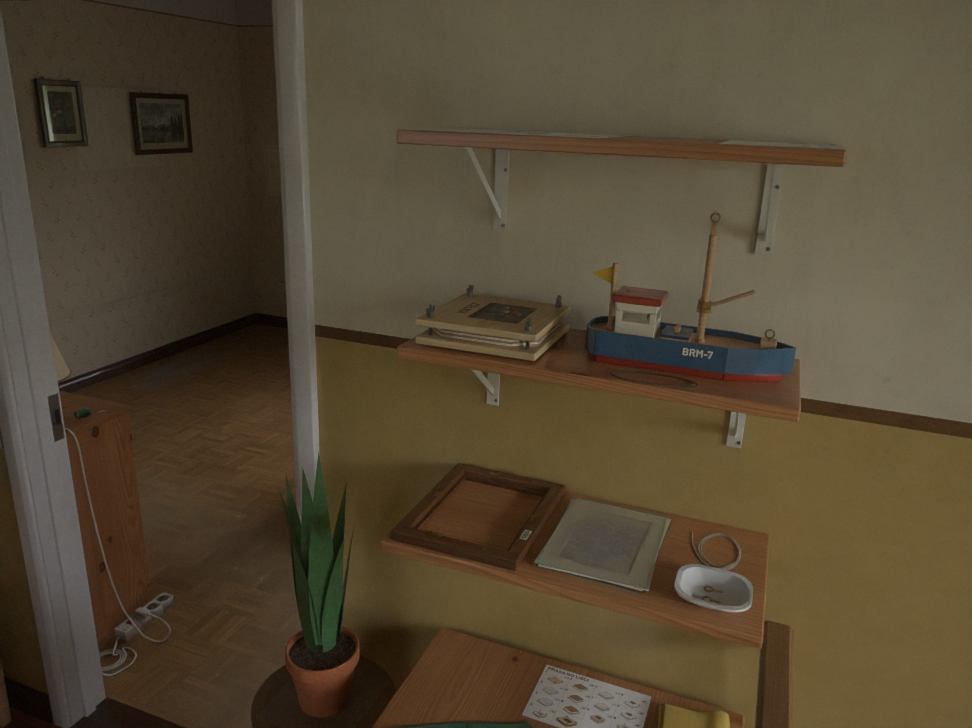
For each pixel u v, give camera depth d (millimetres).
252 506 3569
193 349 5791
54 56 4434
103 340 5062
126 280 5169
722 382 1088
